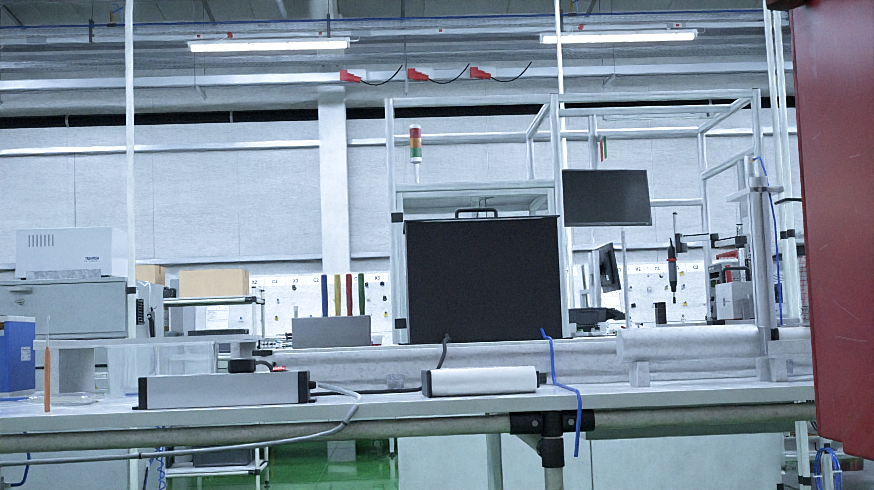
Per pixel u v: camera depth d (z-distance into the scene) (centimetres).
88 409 165.5
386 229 1248.8
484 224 203.0
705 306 1020.2
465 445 517.2
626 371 190.7
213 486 801.8
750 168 205.4
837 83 24.4
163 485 546.8
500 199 596.1
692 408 159.3
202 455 753.7
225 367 943.1
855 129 23.5
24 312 479.2
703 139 633.4
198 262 1219.8
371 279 1020.6
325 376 187.7
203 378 160.0
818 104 26.0
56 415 154.1
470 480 515.8
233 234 1240.4
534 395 159.1
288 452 1032.2
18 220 1230.9
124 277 482.1
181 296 757.6
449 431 156.9
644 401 158.0
